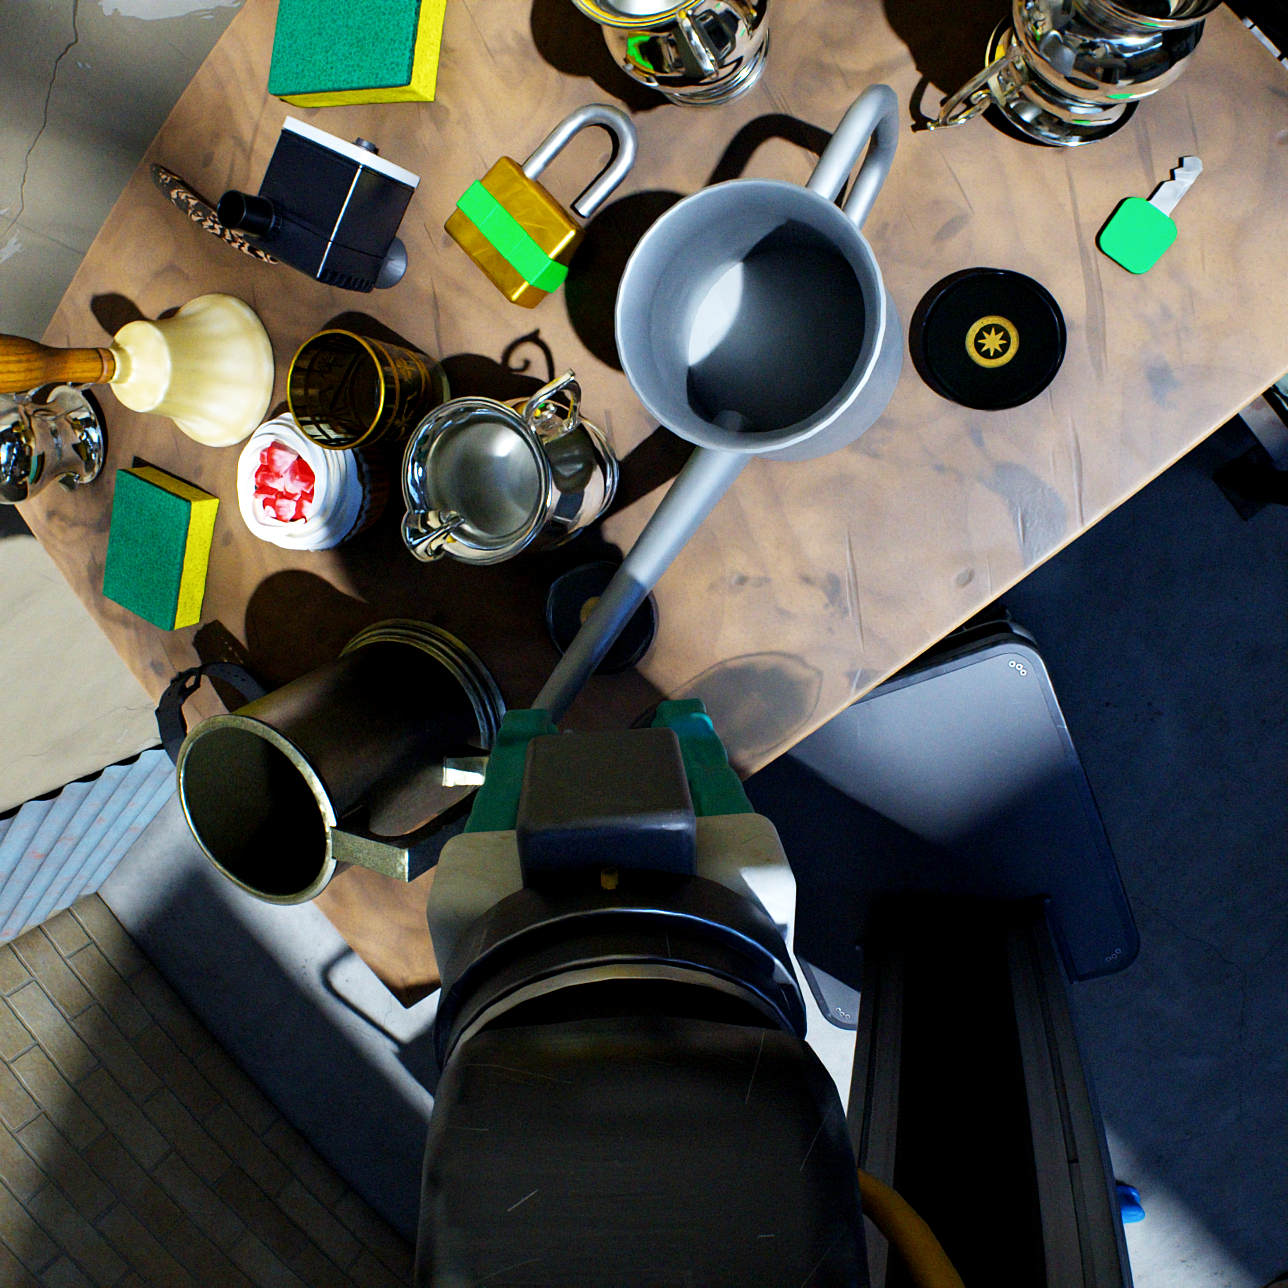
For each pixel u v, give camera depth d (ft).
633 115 1.027
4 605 2.206
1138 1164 3.839
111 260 1.341
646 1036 0.361
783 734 1.170
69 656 2.758
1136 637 3.301
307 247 1.048
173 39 1.203
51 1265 3.911
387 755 1.067
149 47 1.181
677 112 1.010
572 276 1.104
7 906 4.352
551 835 0.446
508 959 0.425
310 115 1.162
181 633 1.483
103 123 1.245
